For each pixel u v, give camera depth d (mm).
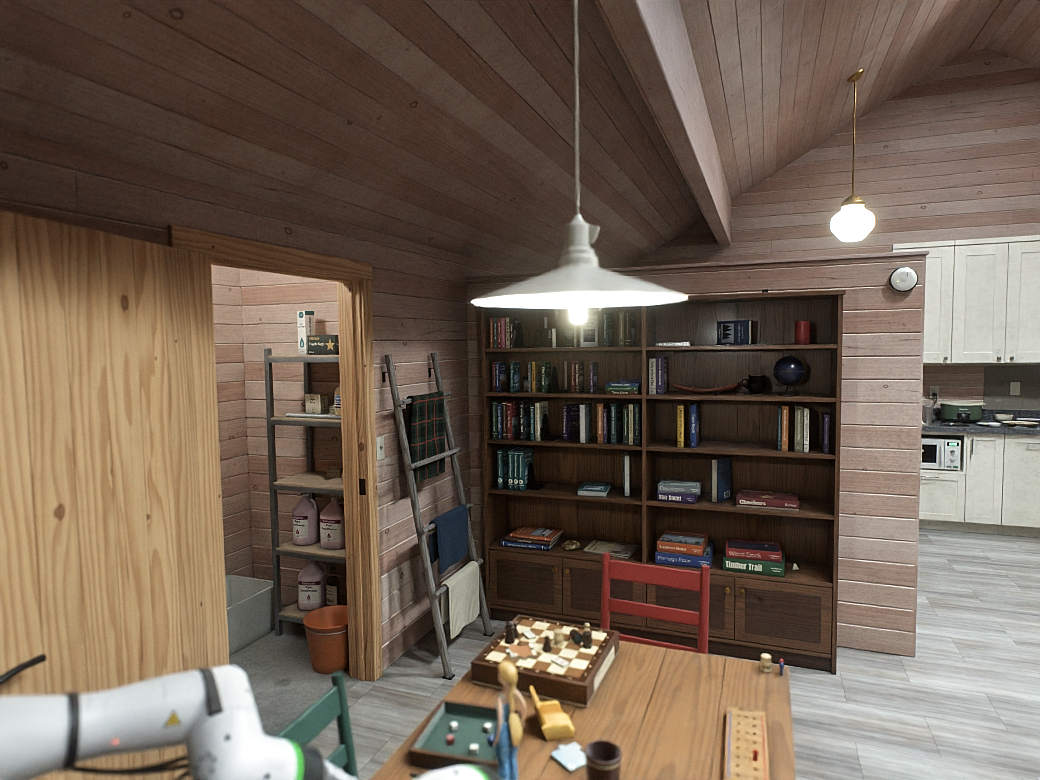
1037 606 3949
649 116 3558
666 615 2220
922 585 4311
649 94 2506
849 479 3396
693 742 1480
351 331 3075
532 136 3085
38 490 1493
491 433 3857
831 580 3203
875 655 3369
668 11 2378
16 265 1441
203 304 2102
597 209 4585
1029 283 5349
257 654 3481
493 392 3783
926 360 5649
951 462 5424
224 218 2292
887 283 3272
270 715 2903
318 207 2708
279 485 3619
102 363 1683
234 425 4050
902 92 5878
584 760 1409
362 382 3085
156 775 1874
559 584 3685
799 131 5373
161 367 1904
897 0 3824
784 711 1598
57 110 1657
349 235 2976
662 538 3546
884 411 3316
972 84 5682
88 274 1639
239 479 4093
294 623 3865
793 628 3236
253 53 1804
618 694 1686
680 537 3559
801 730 2733
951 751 2580
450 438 3661
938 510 5482
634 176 4338
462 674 3238
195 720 974
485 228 3854
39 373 1497
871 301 3304
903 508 3313
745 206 6430
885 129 5946
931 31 4699
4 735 835
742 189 6249
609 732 1523
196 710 980
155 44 1624
